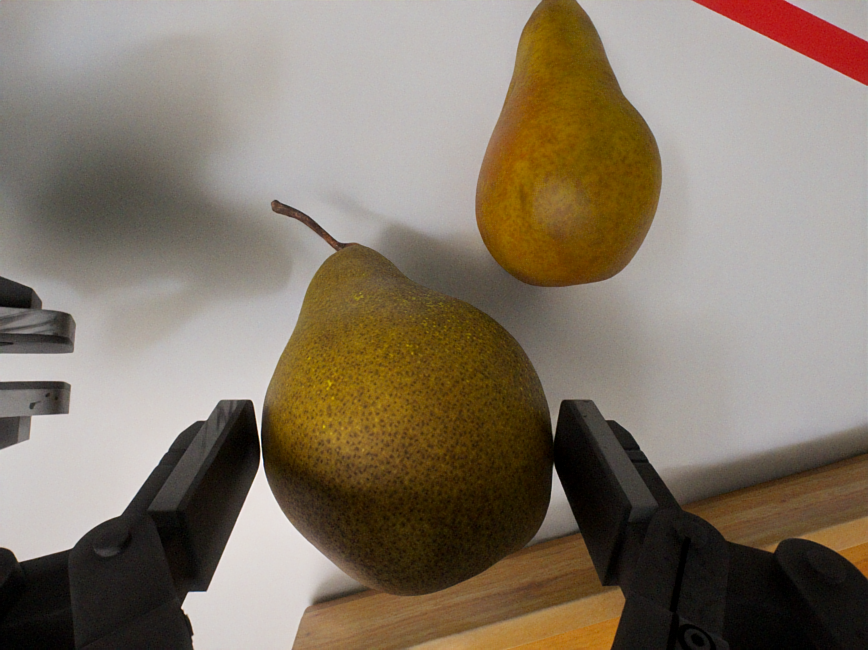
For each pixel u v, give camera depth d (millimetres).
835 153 244
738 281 235
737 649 76
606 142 153
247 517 208
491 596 181
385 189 221
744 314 234
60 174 208
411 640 165
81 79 211
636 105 235
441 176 224
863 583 70
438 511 94
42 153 207
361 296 119
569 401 114
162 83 214
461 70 227
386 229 220
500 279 224
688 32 239
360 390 97
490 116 227
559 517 221
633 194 155
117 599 65
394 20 225
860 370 239
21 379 202
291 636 207
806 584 70
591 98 161
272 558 208
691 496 227
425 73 225
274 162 217
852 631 63
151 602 65
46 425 202
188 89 215
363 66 223
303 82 220
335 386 99
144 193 211
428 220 222
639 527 85
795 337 236
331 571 210
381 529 95
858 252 242
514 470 101
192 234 212
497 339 113
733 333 233
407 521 94
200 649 203
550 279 172
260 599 206
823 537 177
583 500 103
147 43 214
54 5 211
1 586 66
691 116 237
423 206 222
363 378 98
